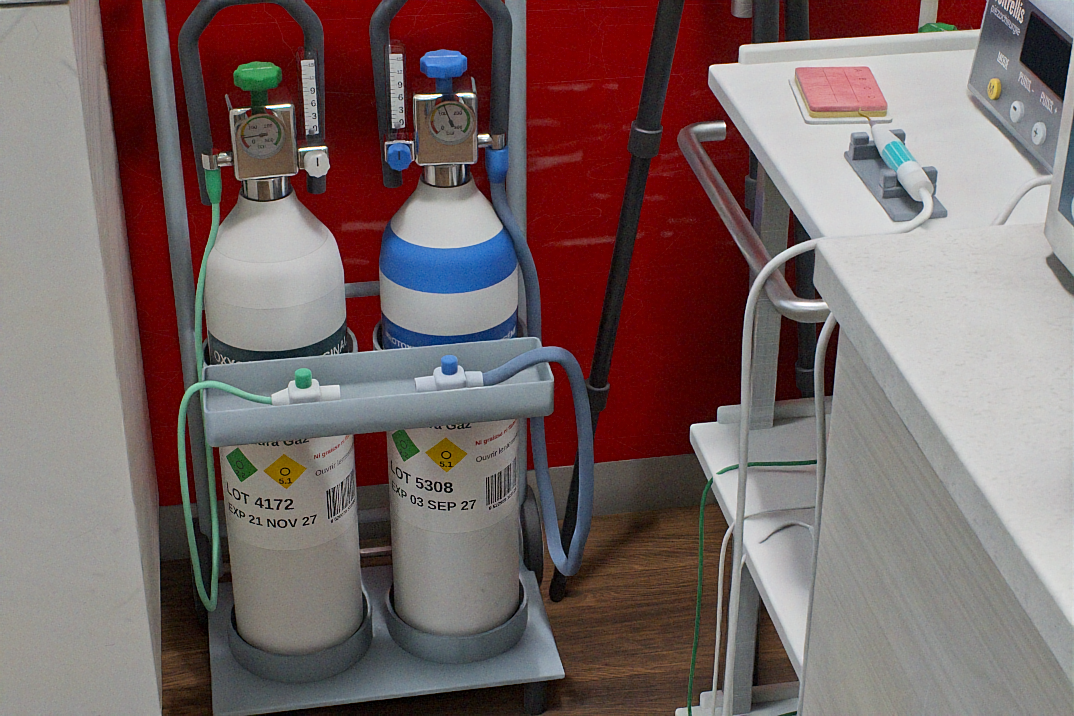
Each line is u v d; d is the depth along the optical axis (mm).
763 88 1506
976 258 1125
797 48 1550
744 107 1473
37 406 1716
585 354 2288
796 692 1911
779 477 1653
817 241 1271
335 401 1761
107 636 1859
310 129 1797
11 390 1703
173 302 2155
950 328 1053
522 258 1901
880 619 1152
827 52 1556
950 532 1023
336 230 2145
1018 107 1388
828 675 1270
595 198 2183
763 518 1600
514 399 1794
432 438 1935
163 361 2191
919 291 1090
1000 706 975
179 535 2314
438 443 1937
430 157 1821
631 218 1963
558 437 2343
